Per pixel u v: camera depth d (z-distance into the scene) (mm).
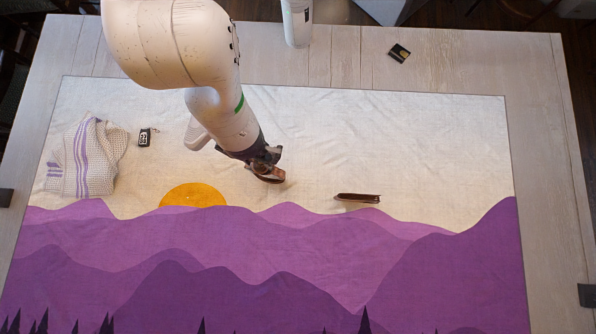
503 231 651
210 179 694
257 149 384
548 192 669
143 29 169
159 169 702
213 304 629
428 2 1818
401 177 684
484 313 613
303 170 694
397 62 756
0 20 1771
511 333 603
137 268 650
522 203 665
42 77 769
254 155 392
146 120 733
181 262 651
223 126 281
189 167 702
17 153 721
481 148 696
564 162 685
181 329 619
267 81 751
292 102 735
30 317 632
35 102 753
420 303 620
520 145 697
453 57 755
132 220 675
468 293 623
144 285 642
